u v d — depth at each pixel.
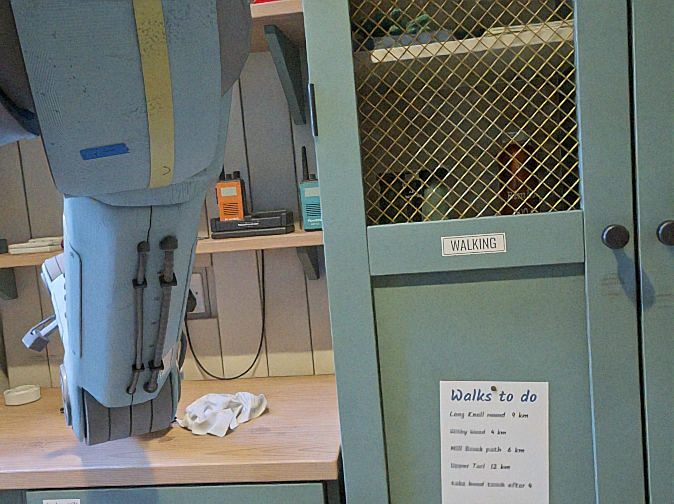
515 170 1.205
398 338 0.945
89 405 0.598
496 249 0.904
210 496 1.006
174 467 1.006
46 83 0.296
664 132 0.859
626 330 0.895
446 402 0.947
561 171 1.292
